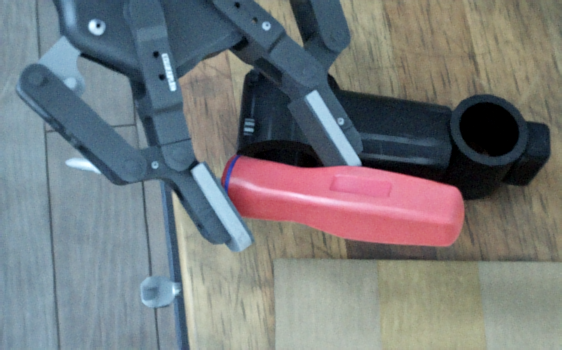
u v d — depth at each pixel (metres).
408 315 0.527
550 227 0.558
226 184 0.465
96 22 0.439
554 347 0.528
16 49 1.521
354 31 0.594
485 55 0.596
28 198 1.435
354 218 0.451
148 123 0.462
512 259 0.549
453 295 0.533
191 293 0.525
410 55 0.591
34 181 1.445
